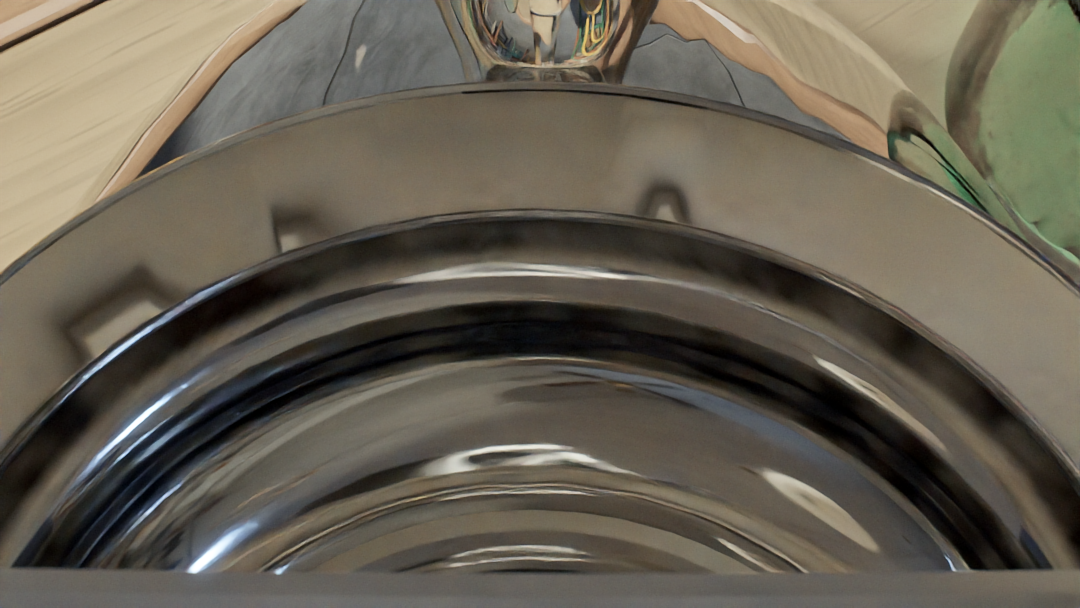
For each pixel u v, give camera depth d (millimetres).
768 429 123
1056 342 124
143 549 123
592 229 127
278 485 121
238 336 127
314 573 76
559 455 121
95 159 490
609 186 124
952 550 124
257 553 121
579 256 127
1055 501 128
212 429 125
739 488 121
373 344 126
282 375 126
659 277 127
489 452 121
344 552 122
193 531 122
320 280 127
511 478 121
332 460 121
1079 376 124
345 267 127
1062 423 125
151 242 124
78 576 75
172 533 122
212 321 127
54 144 490
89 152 491
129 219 123
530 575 76
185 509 122
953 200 123
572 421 121
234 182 123
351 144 123
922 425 128
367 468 121
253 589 72
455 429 121
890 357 128
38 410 124
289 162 123
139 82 501
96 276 124
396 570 120
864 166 123
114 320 124
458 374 123
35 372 124
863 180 124
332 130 123
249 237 124
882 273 124
